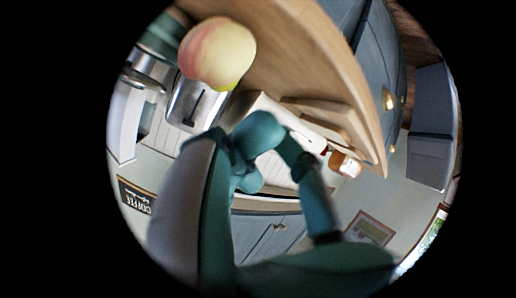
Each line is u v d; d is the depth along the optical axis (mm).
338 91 147
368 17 147
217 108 288
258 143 58
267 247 696
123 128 75
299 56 119
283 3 56
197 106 253
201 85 240
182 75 213
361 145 254
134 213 321
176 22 63
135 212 330
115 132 64
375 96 228
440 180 273
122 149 78
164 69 269
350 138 256
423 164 417
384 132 354
